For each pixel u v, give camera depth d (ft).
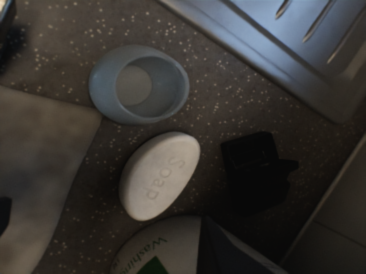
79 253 0.918
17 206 0.815
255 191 1.003
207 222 0.309
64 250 0.898
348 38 1.153
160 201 0.882
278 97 1.078
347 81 1.182
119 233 0.955
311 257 1.195
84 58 0.801
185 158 0.877
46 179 0.828
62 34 0.768
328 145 1.231
